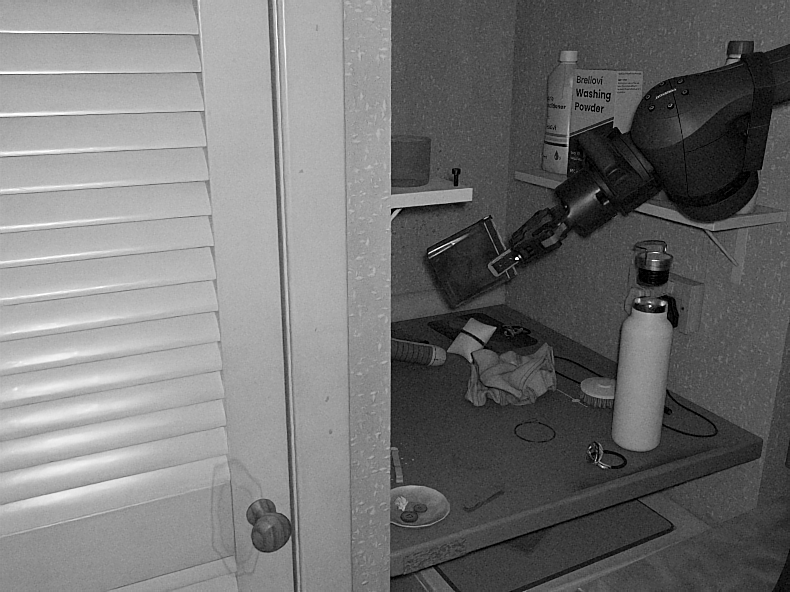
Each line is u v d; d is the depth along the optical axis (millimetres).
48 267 660
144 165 664
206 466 773
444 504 998
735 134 818
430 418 1255
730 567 929
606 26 1393
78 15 608
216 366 738
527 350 1539
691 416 1267
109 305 685
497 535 989
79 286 662
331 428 793
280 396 776
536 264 1685
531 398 1303
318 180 710
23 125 619
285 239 727
